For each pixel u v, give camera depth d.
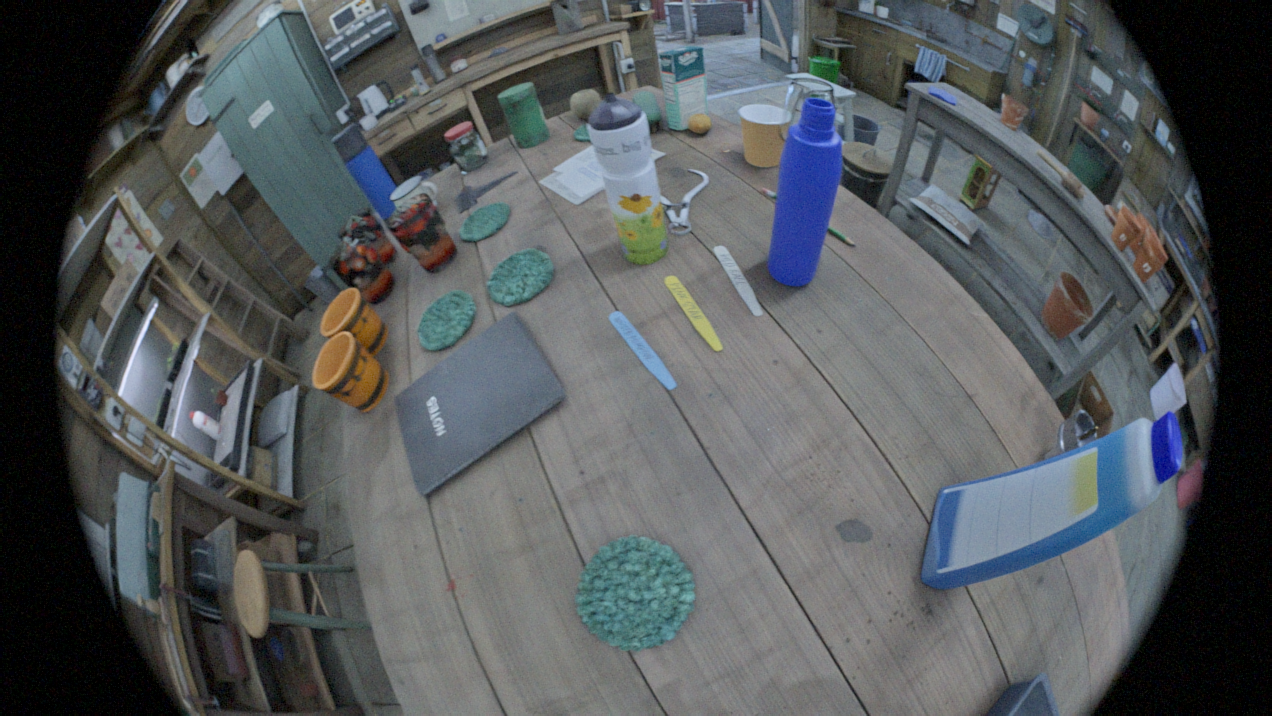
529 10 1.453
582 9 1.646
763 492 0.297
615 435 0.350
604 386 0.382
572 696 0.216
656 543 0.281
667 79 0.584
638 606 0.256
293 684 0.508
